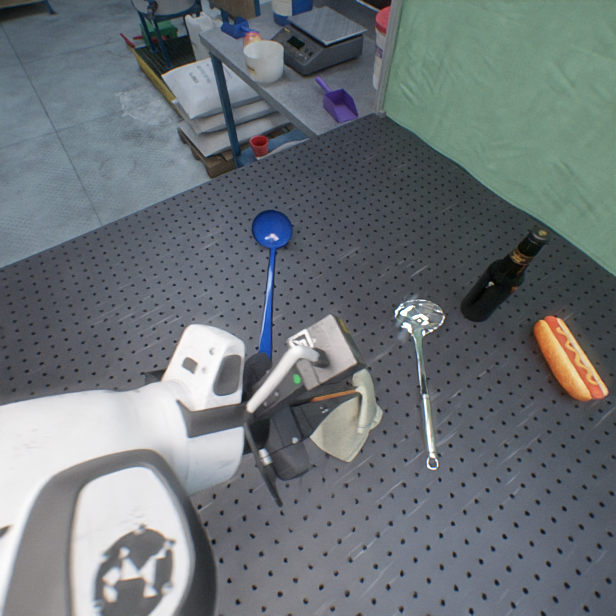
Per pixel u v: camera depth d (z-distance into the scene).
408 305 0.650
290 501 0.504
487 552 0.471
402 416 0.566
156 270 0.732
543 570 0.461
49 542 0.144
